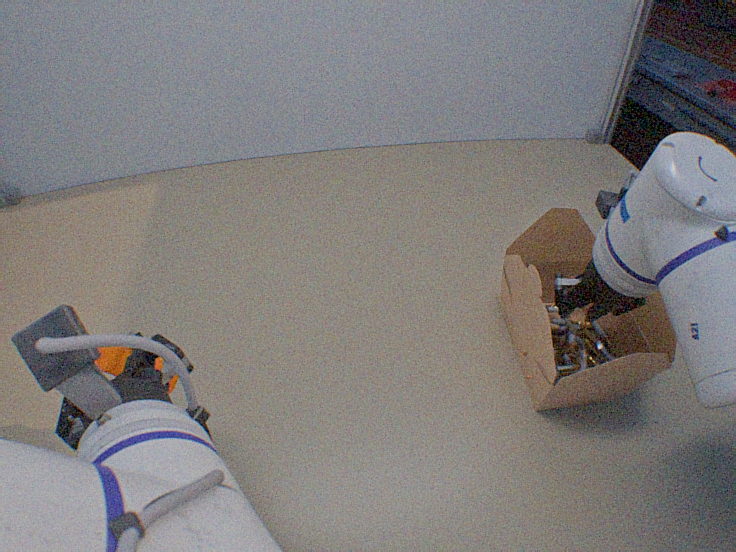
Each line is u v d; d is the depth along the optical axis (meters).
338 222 0.831
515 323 0.576
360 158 1.025
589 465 0.466
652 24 1.725
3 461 0.110
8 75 0.729
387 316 0.653
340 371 0.579
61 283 0.706
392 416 0.529
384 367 0.584
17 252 0.779
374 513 0.437
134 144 0.937
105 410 0.238
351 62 0.899
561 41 0.918
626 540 0.391
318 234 0.803
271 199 0.894
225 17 0.773
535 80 0.993
